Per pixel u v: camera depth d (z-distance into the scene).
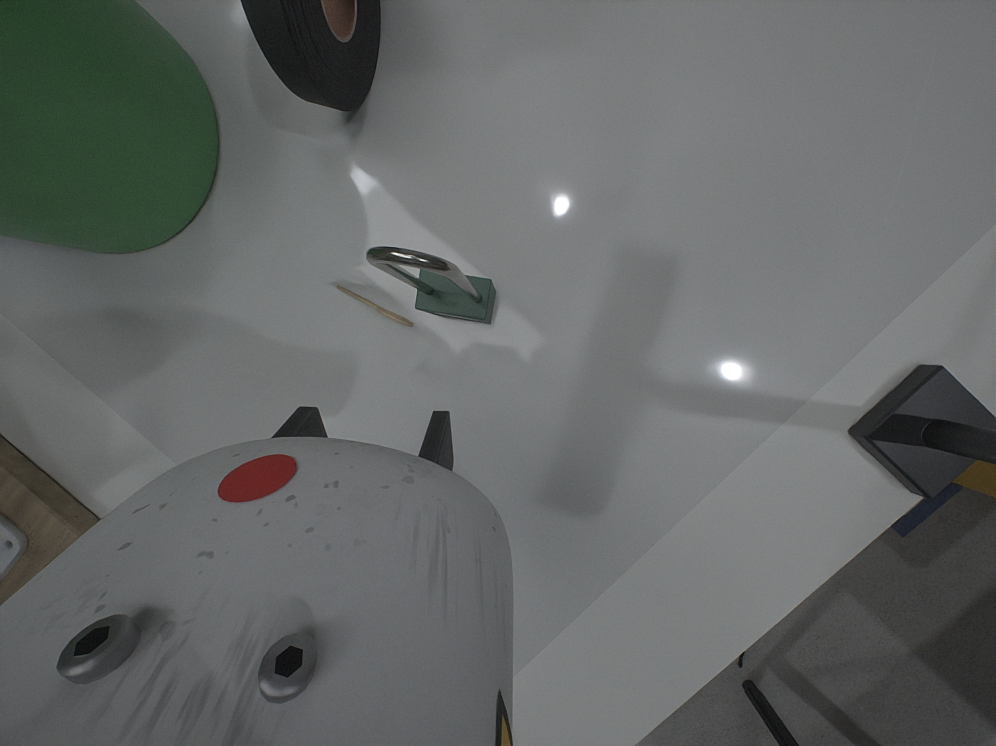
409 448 0.234
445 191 0.216
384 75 0.210
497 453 0.232
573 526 0.235
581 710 0.250
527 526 0.236
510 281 0.220
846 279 0.210
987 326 0.210
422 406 0.231
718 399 0.221
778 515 0.228
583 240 0.215
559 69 0.205
